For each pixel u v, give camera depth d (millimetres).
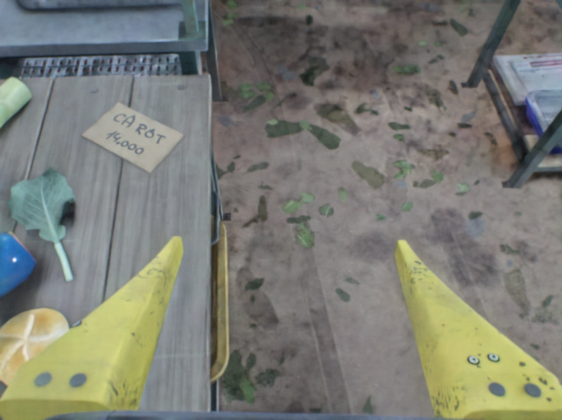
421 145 1902
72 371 131
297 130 1927
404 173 1820
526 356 138
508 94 1877
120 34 992
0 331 622
